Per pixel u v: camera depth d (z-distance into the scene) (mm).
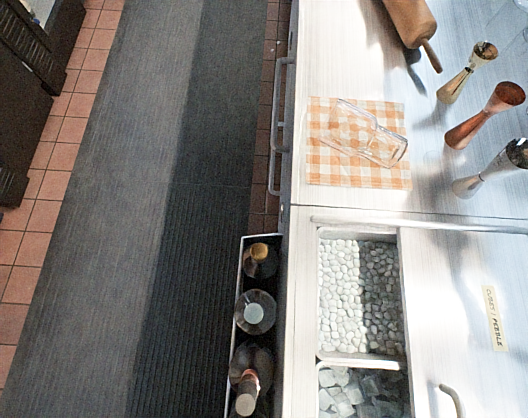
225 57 1561
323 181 484
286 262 472
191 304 1151
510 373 381
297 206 471
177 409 1034
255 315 428
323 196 476
